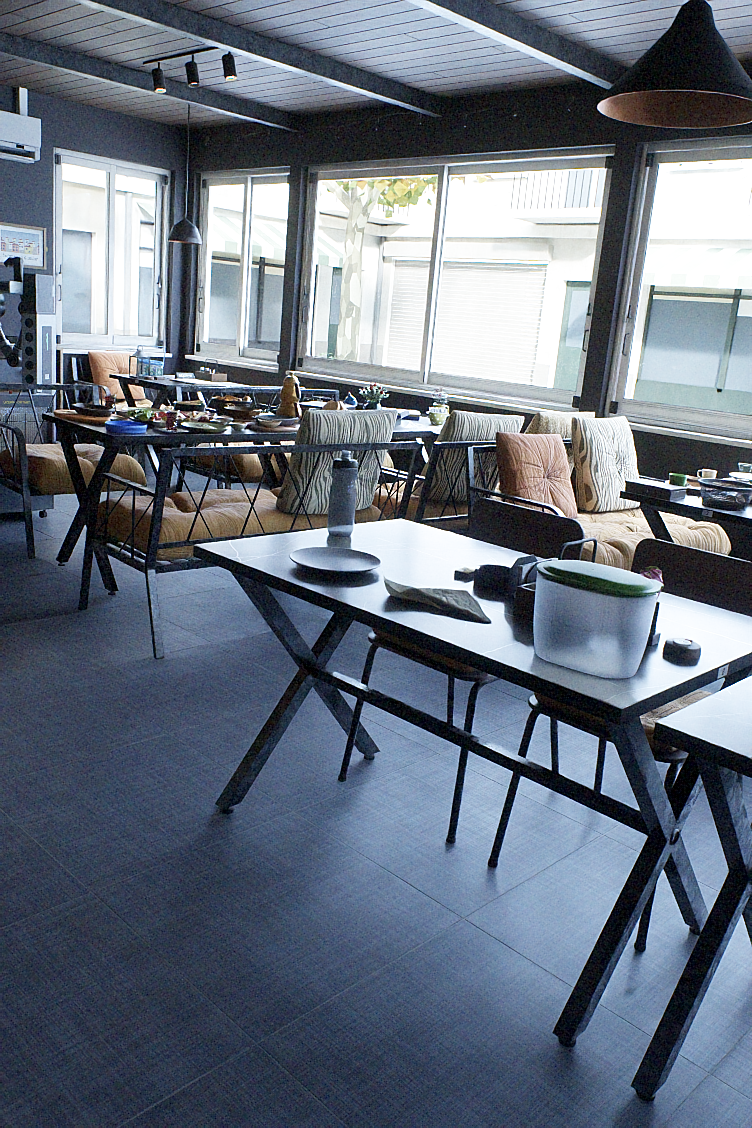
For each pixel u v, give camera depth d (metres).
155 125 7.656
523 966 2.038
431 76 5.486
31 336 6.355
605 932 1.869
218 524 3.797
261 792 2.671
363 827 2.536
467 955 2.057
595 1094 1.710
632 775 1.767
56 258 7.406
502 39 4.314
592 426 4.622
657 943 2.156
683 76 1.599
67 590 4.317
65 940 1.991
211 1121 1.582
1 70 6.314
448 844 2.490
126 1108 1.593
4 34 5.359
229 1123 1.581
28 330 6.349
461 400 6.166
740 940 2.194
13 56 5.454
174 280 8.113
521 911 2.230
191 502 4.103
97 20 4.959
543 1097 1.693
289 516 4.029
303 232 7.150
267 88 6.150
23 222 7.095
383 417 4.071
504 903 2.255
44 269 7.272
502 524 2.826
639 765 1.722
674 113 1.852
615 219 5.288
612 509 4.645
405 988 1.938
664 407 5.288
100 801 2.548
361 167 6.659
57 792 2.575
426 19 4.463
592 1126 1.640
